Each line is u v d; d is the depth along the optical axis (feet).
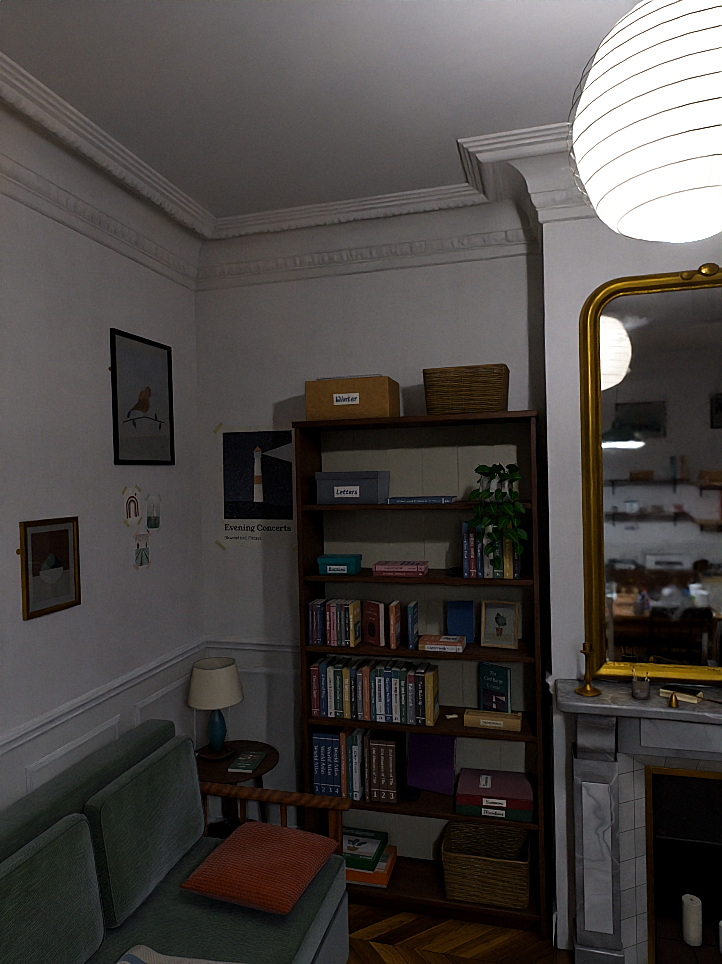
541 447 9.187
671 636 7.689
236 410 10.419
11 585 6.828
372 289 9.782
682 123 3.357
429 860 9.611
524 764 9.236
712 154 3.364
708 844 8.483
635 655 7.799
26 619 6.949
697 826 7.737
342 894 7.655
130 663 8.752
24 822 5.978
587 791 7.546
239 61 5.883
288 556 10.240
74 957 5.884
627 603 7.810
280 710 10.317
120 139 7.178
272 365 10.237
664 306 7.627
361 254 9.684
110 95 6.353
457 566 9.423
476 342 9.392
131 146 7.335
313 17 5.341
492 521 8.207
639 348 7.709
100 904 6.323
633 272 7.754
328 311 9.973
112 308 8.532
